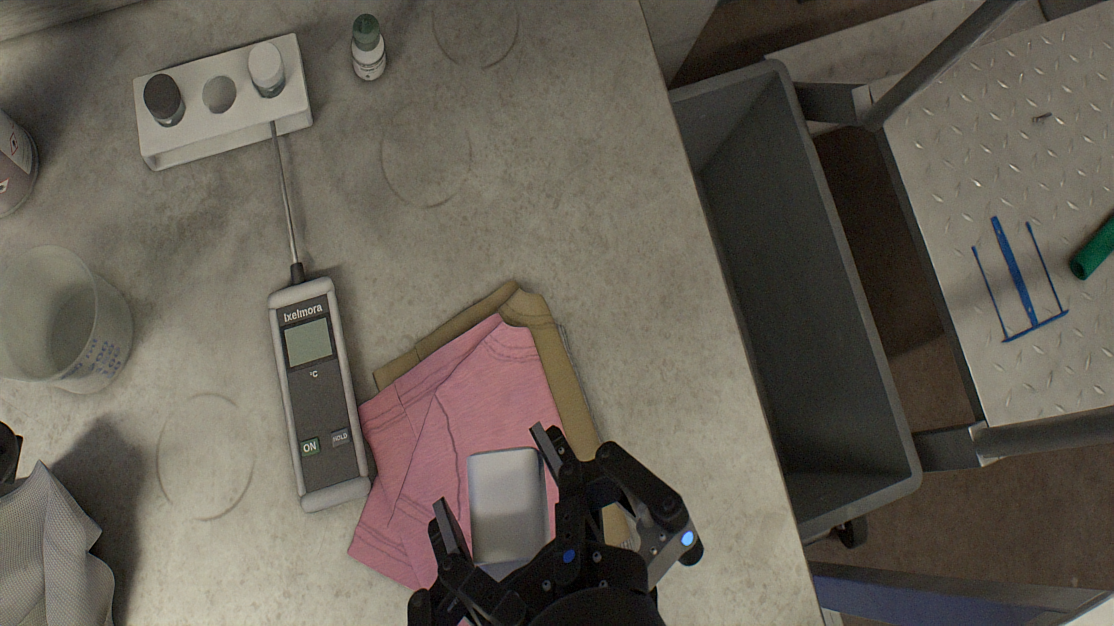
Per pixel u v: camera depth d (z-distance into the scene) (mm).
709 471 659
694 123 1391
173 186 731
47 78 761
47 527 585
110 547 641
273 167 737
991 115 1169
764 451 663
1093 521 1446
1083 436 846
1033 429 923
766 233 1416
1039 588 781
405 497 638
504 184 732
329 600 631
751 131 1413
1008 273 1099
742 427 669
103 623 605
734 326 694
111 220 722
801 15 1761
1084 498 1459
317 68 765
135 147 742
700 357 687
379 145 743
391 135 746
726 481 657
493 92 758
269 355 688
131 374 682
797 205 1312
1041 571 1422
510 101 755
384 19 779
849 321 1221
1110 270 1098
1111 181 1137
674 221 722
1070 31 1209
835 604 1155
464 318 689
